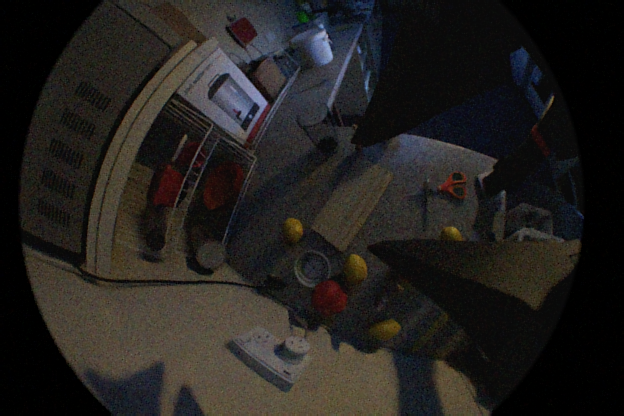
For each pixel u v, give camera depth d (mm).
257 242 504
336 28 821
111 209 136
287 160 552
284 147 578
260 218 527
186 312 206
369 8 866
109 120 96
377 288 323
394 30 1828
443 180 318
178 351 115
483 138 847
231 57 636
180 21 193
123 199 409
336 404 101
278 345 195
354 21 796
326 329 334
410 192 354
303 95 640
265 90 652
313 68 698
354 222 388
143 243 332
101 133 91
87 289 65
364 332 296
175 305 206
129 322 96
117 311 93
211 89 418
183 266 367
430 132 1150
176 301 218
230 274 480
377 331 248
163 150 537
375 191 385
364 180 408
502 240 189
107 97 77
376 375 166
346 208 408
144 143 447
